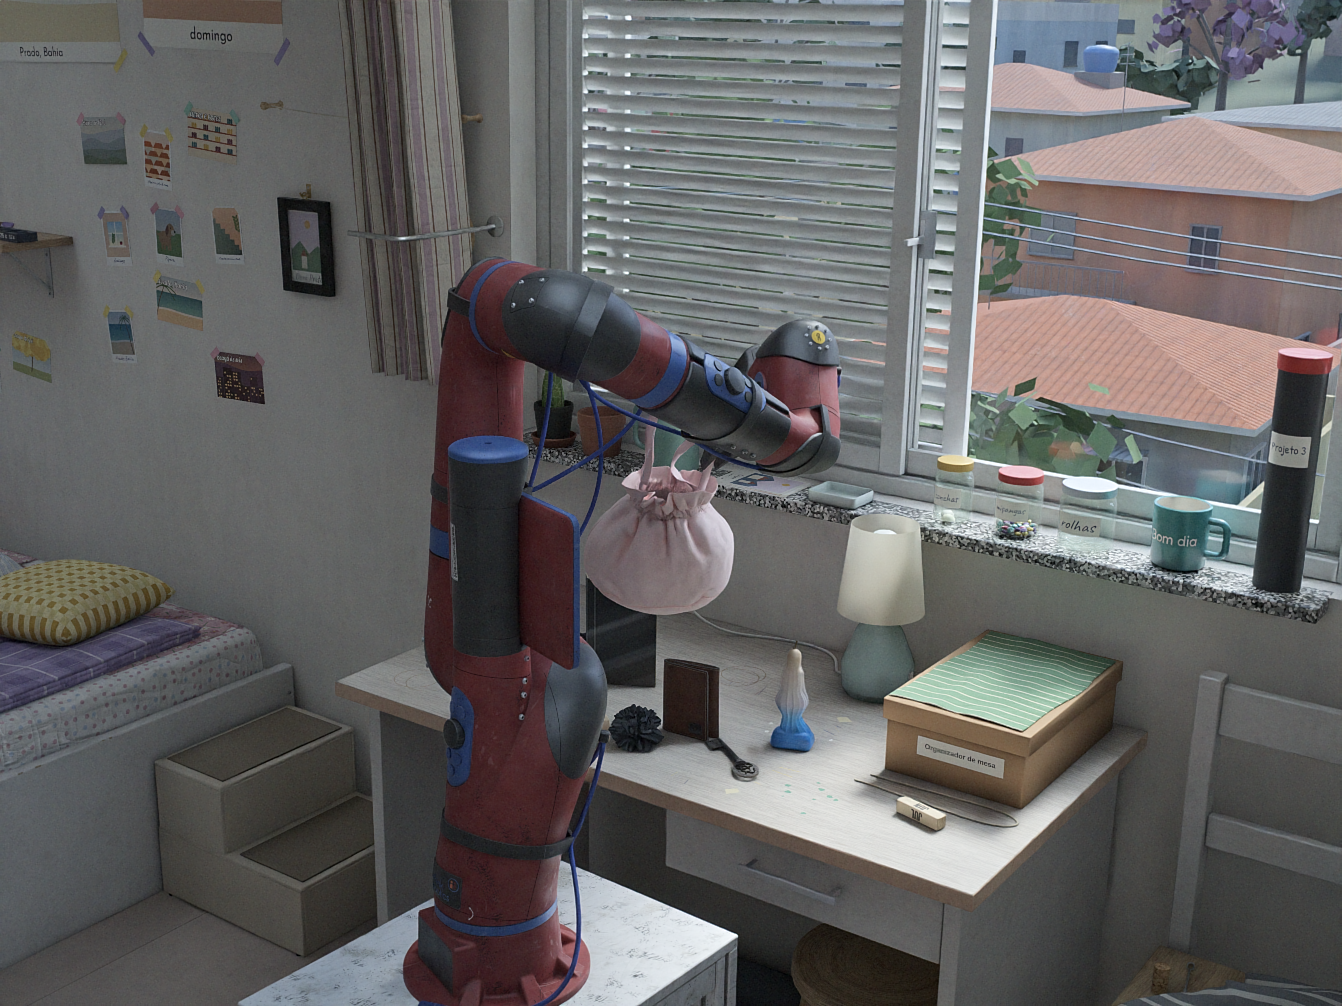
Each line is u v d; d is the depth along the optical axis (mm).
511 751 1757
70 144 3684
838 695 2608
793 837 2167
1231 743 2434
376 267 3039
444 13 2870
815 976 2371
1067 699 2324
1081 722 2379
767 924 3030
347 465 3399
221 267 3485
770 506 2741
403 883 2771
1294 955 2452
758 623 2885
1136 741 2462
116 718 3312
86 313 3791
